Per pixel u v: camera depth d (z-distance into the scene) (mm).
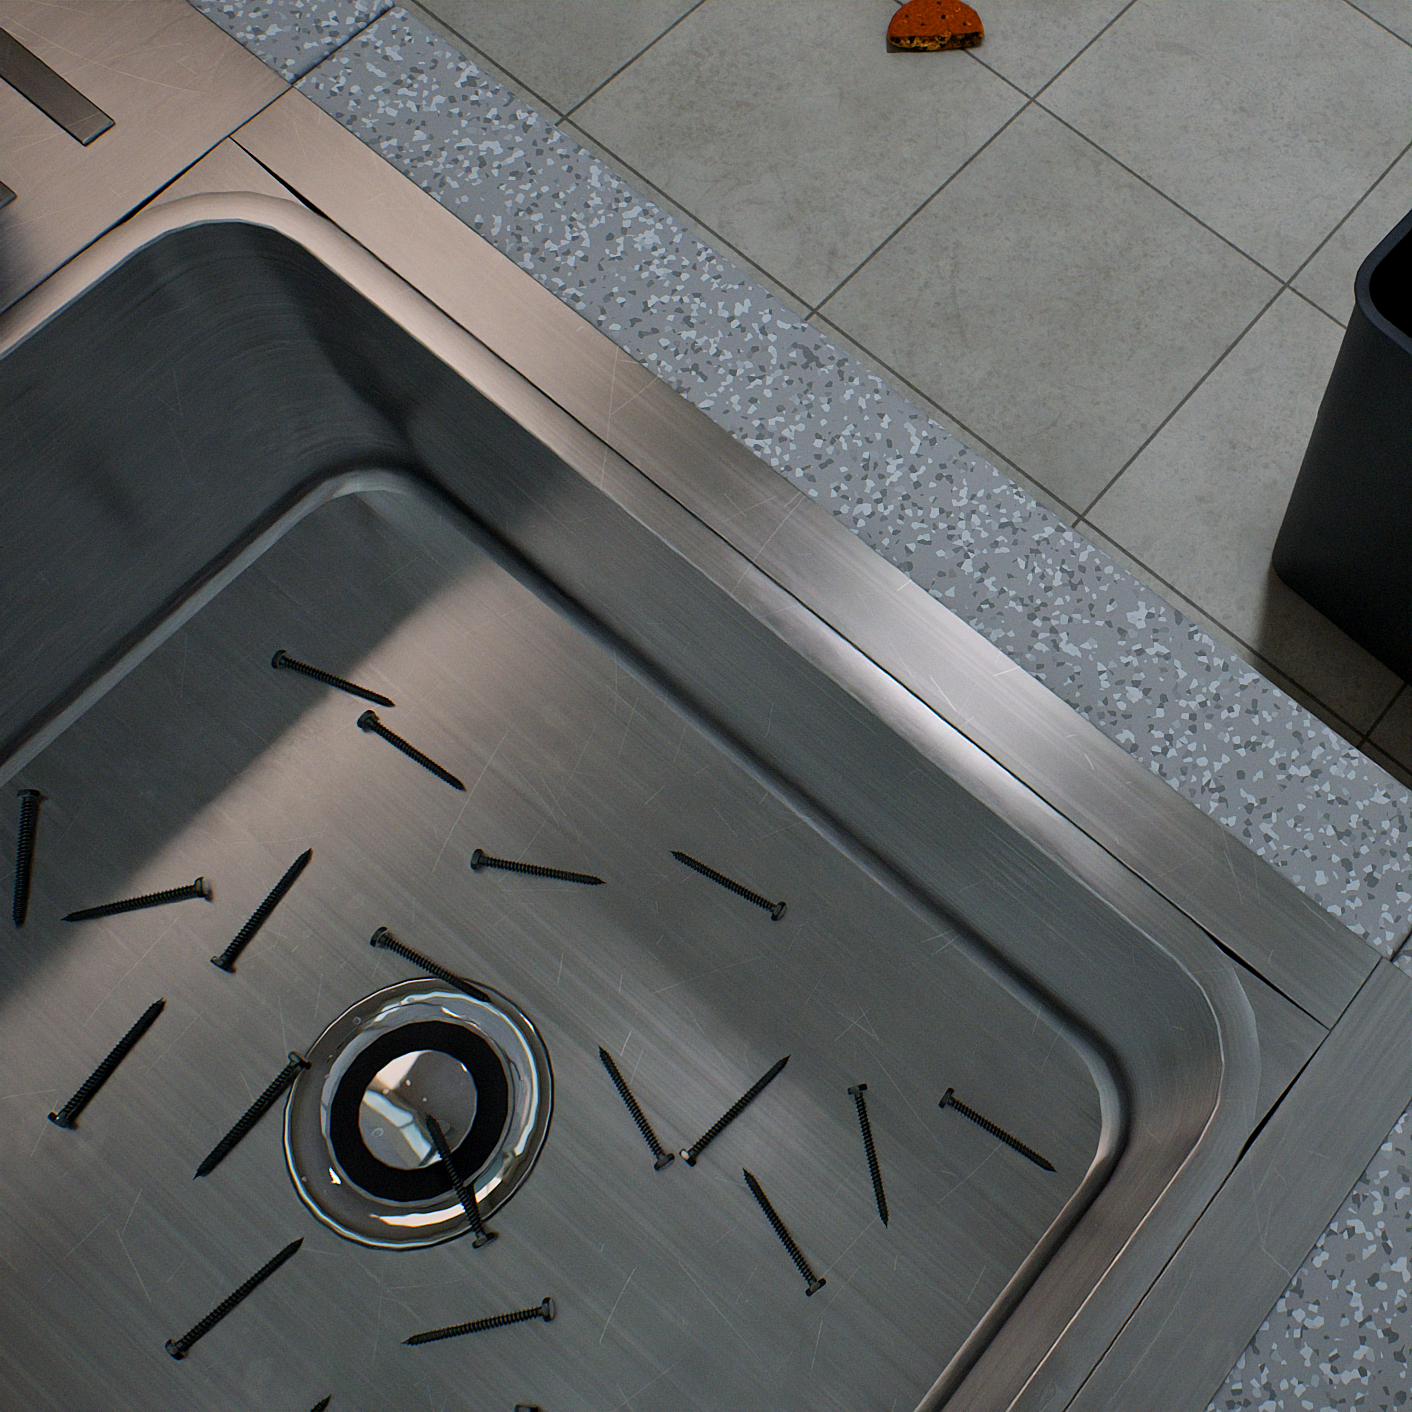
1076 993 606
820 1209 610
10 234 545
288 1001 617
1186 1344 459
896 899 654
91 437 579
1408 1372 464
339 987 621
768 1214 604
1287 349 1616
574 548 613
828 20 1703
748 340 561
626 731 668
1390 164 1710
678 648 621
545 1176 604
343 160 569
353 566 681
